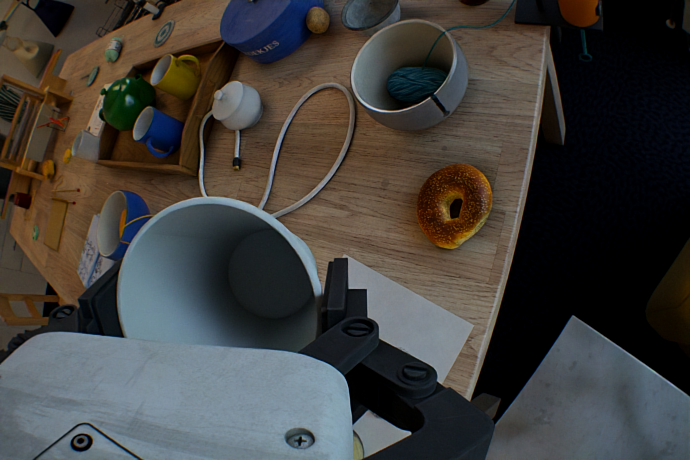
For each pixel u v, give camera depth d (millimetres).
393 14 597
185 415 72
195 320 193
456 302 507
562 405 483
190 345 99
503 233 494
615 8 1126
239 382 84
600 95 1130
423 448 85
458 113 555
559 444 471
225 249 230
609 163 1088
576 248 1102
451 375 489
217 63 797
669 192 973
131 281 147
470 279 504
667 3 1011
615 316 1004
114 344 95
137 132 818
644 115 1043
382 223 581
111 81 1221
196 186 809
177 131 833
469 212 495
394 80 549
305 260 139
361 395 117
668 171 982
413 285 540
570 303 1081
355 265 589
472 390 490
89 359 86
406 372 105
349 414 84
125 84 877
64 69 1710
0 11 2177
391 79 553
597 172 1105
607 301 1025
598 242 1070
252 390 82
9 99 2481
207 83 860
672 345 891
